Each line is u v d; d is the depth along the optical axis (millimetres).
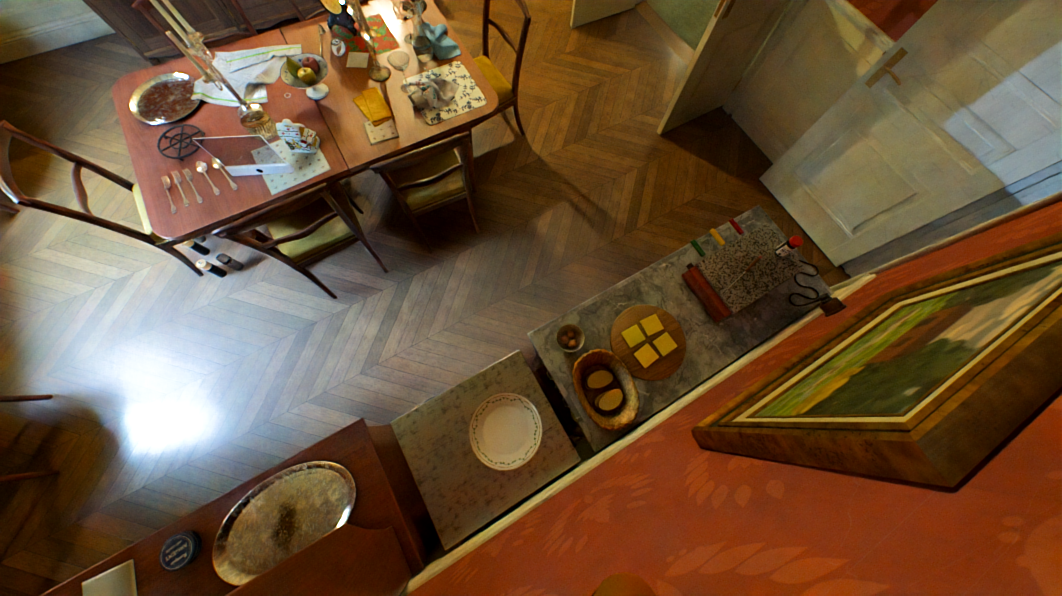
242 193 1681
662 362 1366
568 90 2995
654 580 463
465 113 1911
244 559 1090
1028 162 1594
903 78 1831
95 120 2631
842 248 2488
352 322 2262
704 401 1171
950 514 316
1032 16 1419
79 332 2147
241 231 1472
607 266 2492
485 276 2415
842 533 363
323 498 1154
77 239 2332
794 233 2670
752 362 1302
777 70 2542
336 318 2264
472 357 2235
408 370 2187
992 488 316
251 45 1977
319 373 2151
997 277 677
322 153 1778
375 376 2165
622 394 1303
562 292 2410
